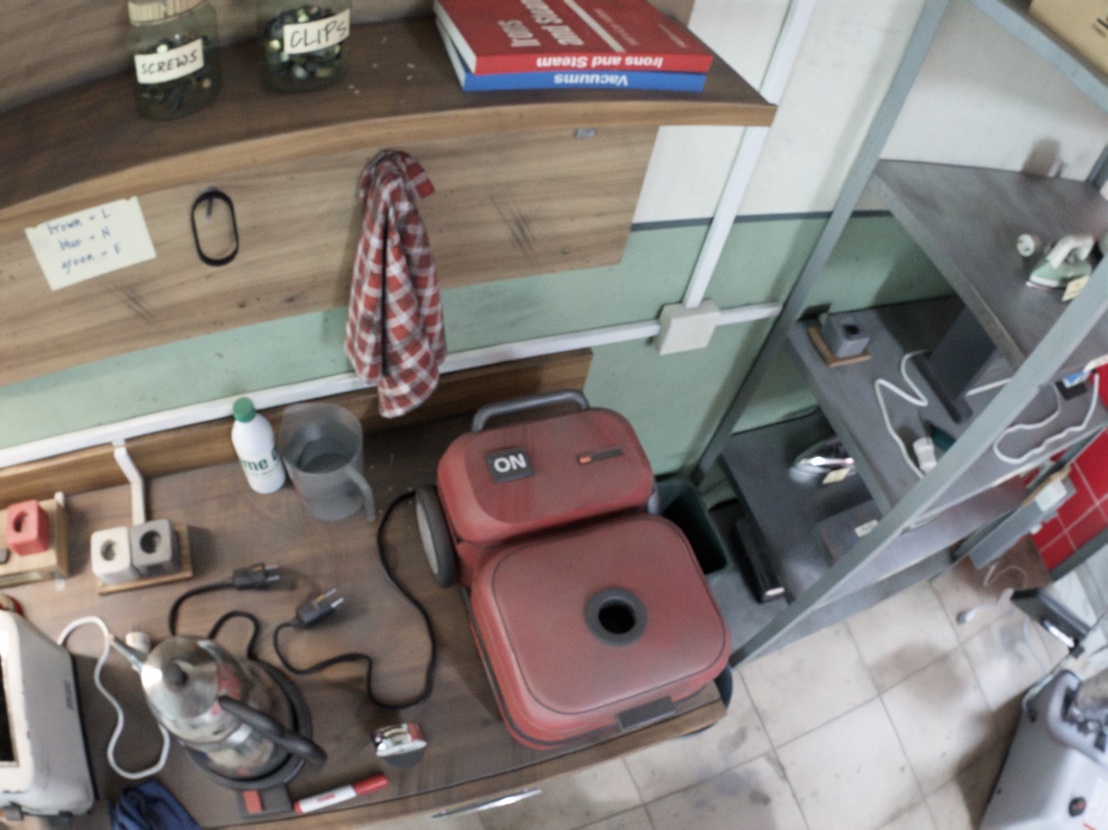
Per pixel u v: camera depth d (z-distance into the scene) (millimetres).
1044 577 2220
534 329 1110
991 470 1203
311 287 843
